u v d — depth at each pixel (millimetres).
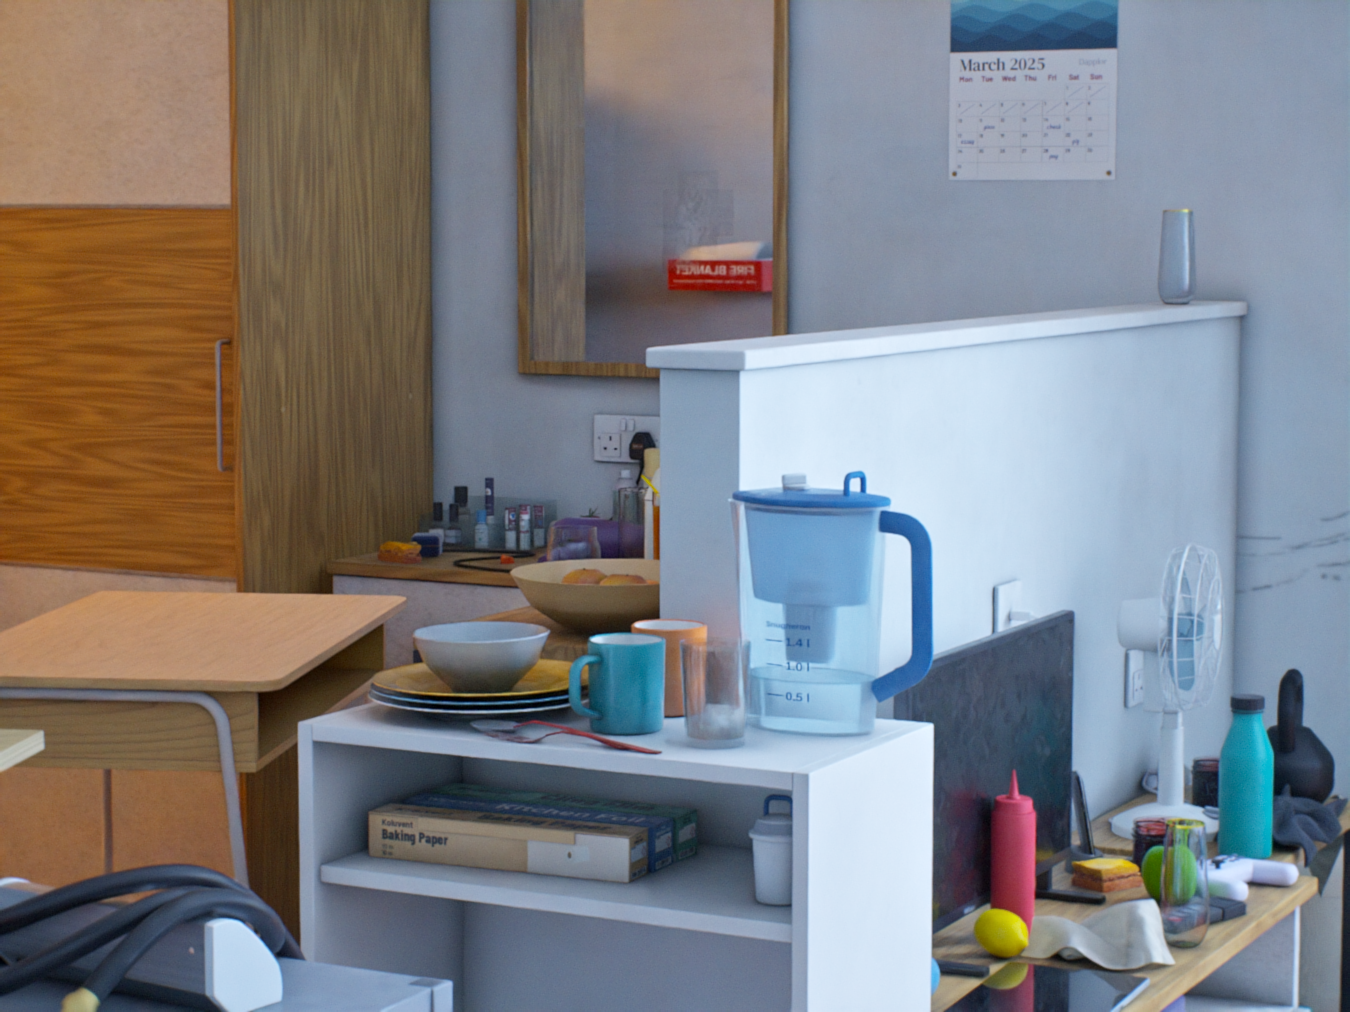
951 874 3466
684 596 3260
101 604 4838
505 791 3277
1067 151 4943
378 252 5385
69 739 4131
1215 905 3662
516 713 3081
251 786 5114
